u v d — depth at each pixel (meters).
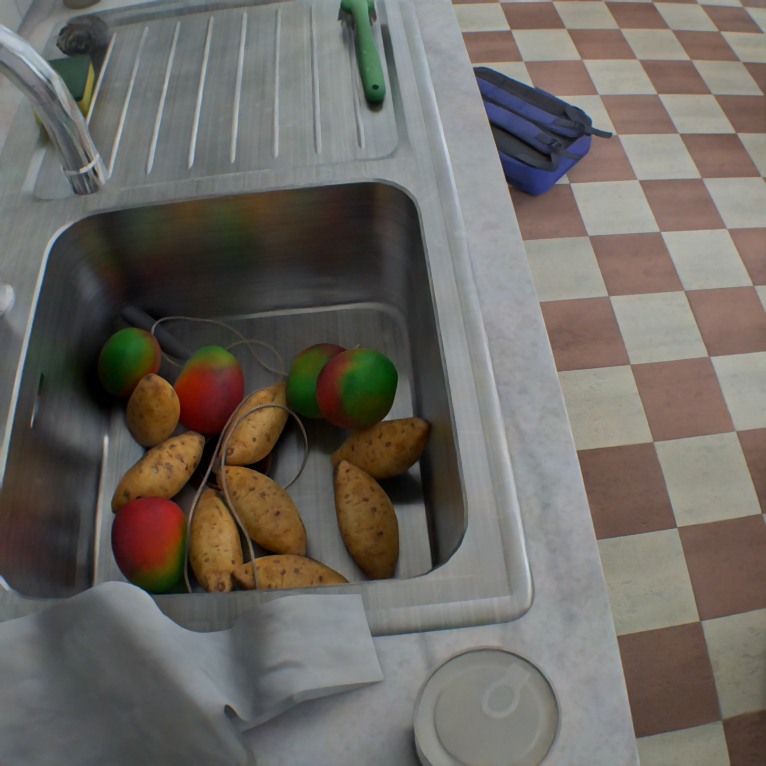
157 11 0.930
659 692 1.277
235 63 0.853
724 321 1.730
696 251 1.855
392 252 0.786
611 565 1.421
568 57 2.338
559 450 0.556
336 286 0.835
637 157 2.056
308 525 0.716
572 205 1.953
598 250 1.863
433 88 0.801
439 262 0.657
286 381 0.807
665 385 1.639
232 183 0.724
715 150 2.073
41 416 0.641
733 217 1.920
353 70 0.828
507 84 2.035
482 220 0.686
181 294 0.822
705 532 1.445
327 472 0.747
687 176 2.010
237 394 0.742
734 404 1.605
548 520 0.526
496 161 0.731
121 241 0.750
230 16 0.918
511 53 2.353
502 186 0.711
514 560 0.507
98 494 0.737
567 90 2.235
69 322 0.725
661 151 2.070
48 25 0.943
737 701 1.253
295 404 0.732
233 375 0.740
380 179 0.719
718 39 2.417
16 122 0.809
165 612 0.495
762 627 1.327
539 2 2.543
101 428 0.774
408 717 0.455
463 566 0.508
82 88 0.793
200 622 0.491
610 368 1.670
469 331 0.614
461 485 0.545
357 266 0.813
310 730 0.452
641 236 1.887
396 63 0.826
